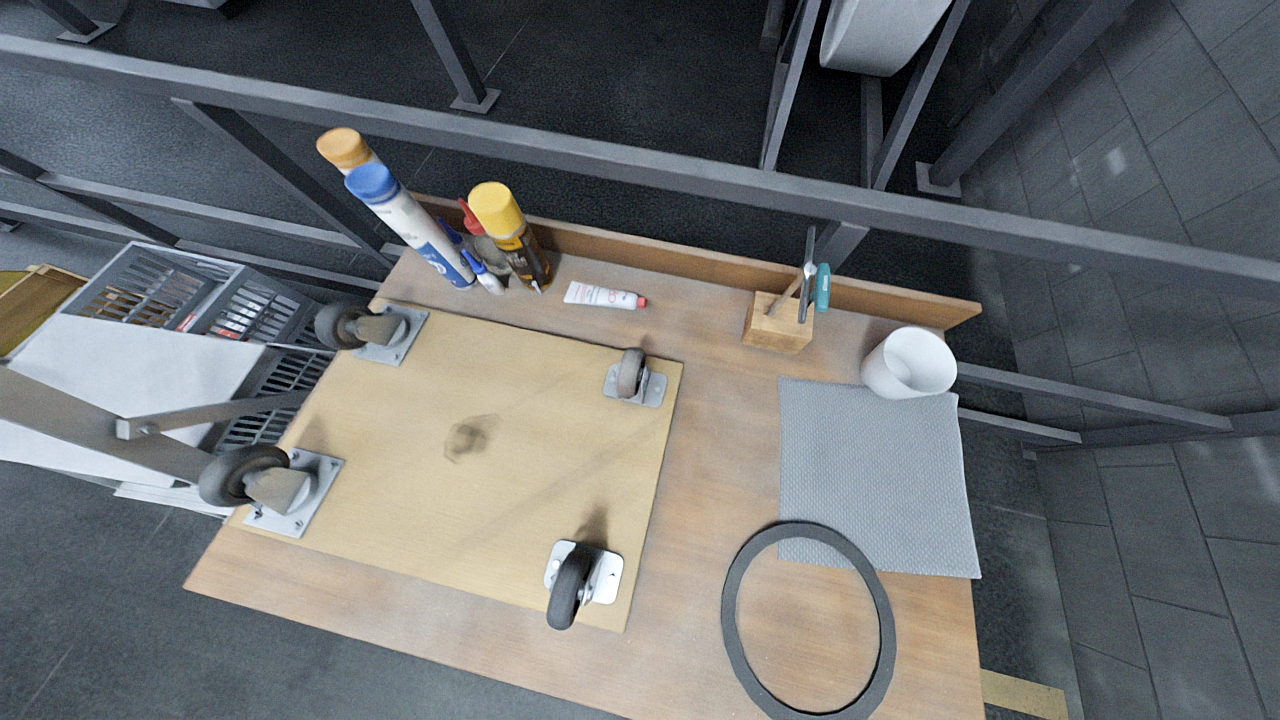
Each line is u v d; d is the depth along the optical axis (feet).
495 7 8.583
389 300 1.983
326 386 1.775
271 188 6.065
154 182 6.056
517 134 1.802
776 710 1.361
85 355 1.813
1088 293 4.329
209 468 1.268
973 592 3.926
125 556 3.868
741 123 7.060
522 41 8.028
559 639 1.443
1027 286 5.163
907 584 1.550
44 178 3.649
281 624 3.662
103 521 3.998
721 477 1.710
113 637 3.586
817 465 1.738
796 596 1.522
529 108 7.087
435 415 1.730
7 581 3.752
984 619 3.828
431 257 1.794
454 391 1.780
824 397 1.883
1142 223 3.936
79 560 3.843
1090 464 3.928
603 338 1.995
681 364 1.870
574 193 6.190
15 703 3.370
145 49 7.563
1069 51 4.398
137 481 1.582
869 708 1.368
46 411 1.209
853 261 5.739
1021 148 5.811
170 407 1.717
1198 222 3.480
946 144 6.955
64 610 3.665
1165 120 3.932
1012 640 3.759
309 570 1.517
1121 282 4.012
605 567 1.478
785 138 6.910
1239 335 3.062
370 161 1.563
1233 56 3.490
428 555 1.492
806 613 1.499
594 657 1.422
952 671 1.432
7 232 5.563
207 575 1.501
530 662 1.411
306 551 1.545
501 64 7.658
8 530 3.940
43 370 1.776
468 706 3.441
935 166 6.360
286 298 3.857
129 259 3.288
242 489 1.348
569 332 2.005
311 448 1.654
